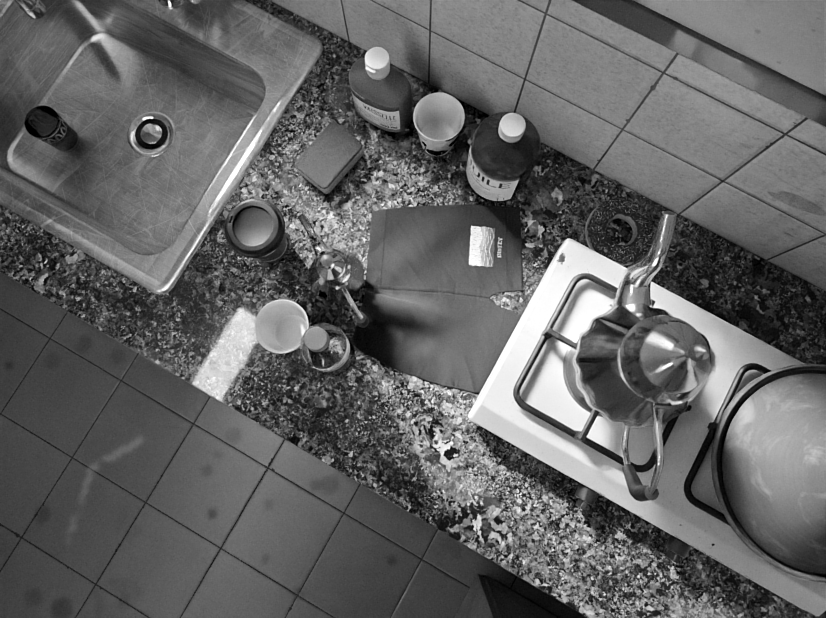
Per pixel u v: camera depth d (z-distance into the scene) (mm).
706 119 765
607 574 927
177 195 1200
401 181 1024
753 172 812
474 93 1001
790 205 835
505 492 946
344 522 1804
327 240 1009
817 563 762
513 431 901
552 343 913
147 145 1216
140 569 1786
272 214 895
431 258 1000
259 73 1053
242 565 1787
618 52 738
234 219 896
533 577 927
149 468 1830
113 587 1779
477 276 996
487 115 1042
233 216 895
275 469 1828
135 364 1878
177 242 1007
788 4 572
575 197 1019
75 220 1014
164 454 1836
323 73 1055
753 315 987
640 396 698
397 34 960
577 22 728
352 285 932
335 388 972
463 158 1030
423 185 1023
